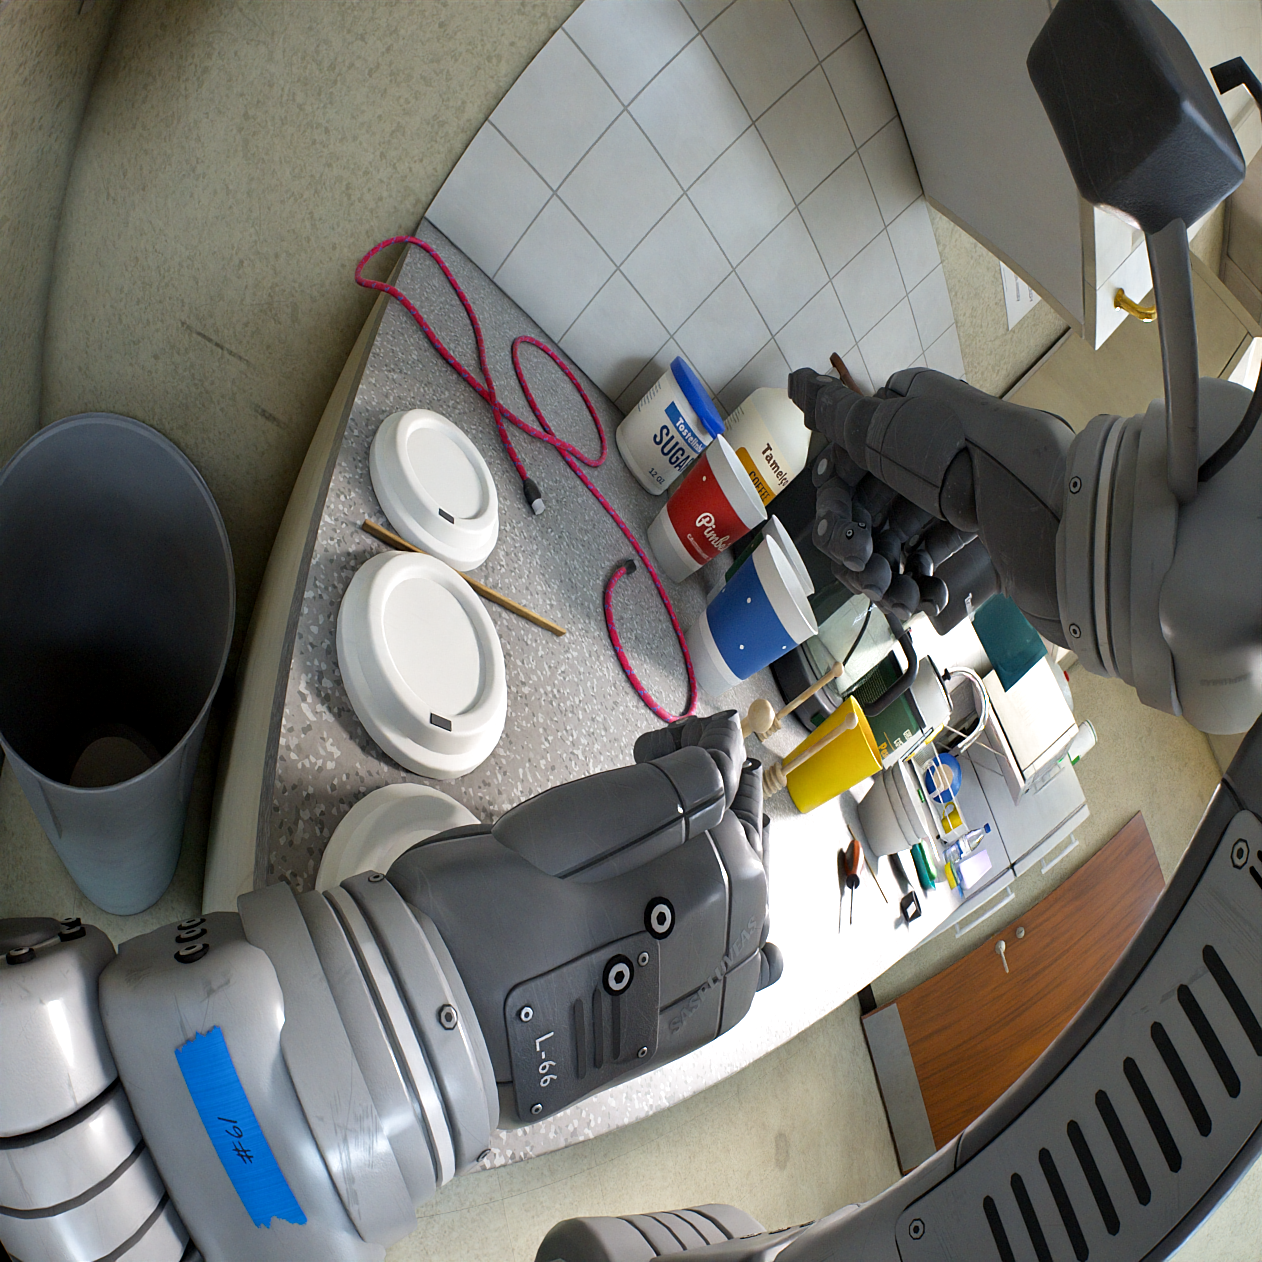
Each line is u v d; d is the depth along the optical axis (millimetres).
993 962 2152
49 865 324
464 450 291
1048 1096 54
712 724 164
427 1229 603
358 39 292
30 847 294
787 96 435
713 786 127
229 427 486
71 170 164
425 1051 70
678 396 543
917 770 1852
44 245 171
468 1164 71
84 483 313
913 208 545
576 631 335
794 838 483
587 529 419
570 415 508
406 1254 540
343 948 71
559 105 402
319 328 468
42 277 192
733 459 535
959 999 2214
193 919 65
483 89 374
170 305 354
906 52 350
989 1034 2023
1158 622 70
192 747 361
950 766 1819
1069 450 101
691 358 640
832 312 637
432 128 382
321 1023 57
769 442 590
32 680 287
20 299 158
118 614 452
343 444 225
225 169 304
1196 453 53
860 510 216
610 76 394
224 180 311
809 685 651
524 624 292
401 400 282
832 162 494
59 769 395
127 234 269
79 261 237
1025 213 343
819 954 407
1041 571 109
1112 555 83
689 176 483
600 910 106
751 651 437
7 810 263
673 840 120
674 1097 205
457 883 94
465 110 382
